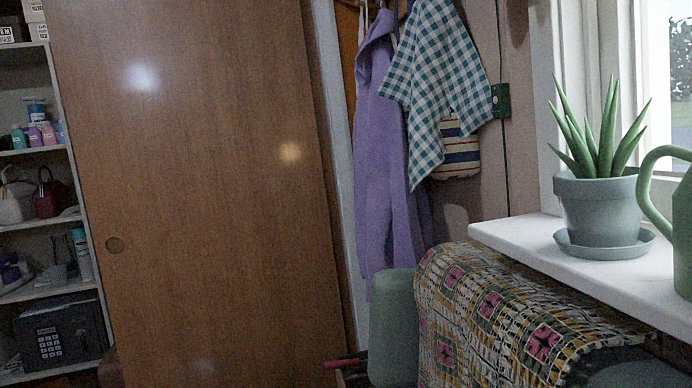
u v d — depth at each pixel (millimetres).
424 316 862
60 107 1820
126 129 1411
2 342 2083
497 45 820
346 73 1501
